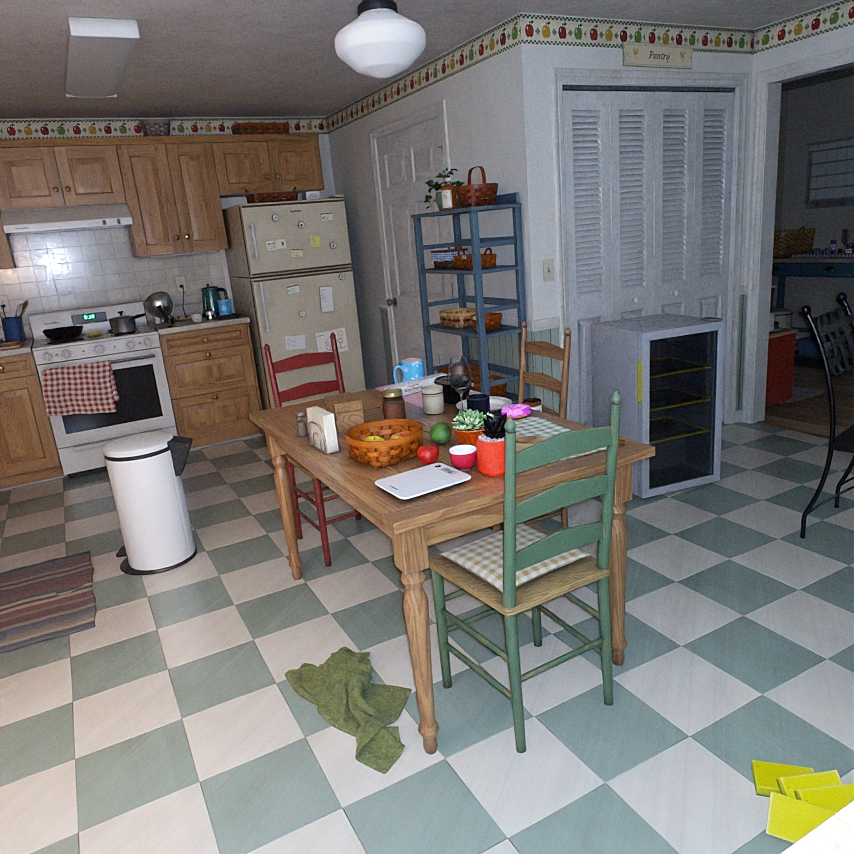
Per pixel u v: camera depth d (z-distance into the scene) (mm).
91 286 4997
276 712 2151
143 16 2836
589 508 3436
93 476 4647
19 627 2784
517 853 1598
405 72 4261
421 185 4404
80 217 4518
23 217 4397
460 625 2025
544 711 2050
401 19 1964
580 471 1875
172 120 5032
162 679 2369
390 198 4829
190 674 2382
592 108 3561
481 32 3523
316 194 4982
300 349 5052
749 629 2353
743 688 2072
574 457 1964
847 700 1984
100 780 1936
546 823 1670
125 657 2518
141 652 2541
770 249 4248
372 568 3021
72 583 3122
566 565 1974
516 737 1889
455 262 3762
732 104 4016
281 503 2867
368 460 2025
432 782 1824
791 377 4771
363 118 4947
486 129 3664
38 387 4446
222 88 4249
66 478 4656
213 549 3356
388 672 2297
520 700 1854
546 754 1885
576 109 3516
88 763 2005
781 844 1561
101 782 1928
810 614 2406
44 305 4882
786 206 6652
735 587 2617
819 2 3531
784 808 1577
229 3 2775
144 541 3115
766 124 4009
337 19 3103
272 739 2035
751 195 4164
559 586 1866
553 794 1752
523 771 1834
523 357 3158
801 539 2937
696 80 3818
